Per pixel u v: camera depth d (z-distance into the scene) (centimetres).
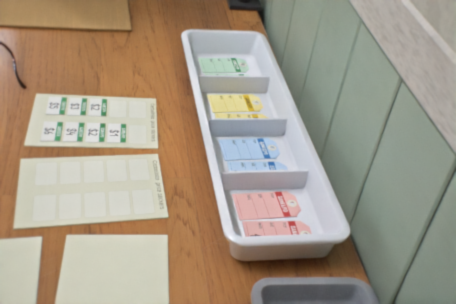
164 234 51.7
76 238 50.0
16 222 50.7
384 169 50.5
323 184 54.2
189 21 83.6
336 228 51.0
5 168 55.8
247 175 55.6
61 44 74.3
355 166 56.3
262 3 91.3
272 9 85.6
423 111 44.4
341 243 53.5
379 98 51.4
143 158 59.1
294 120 61.9
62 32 76.7
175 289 47.3
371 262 53.2
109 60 72.9
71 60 71.8
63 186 54.7
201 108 61.2
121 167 57.6
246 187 56.6
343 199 59.3
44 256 48.4
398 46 47.7
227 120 61.7
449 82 40.7
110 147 59.9
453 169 40.9
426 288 44.2
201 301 46.7
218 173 53.5
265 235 52.4
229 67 74.2
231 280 48.7
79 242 49.7
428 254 43.8
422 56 44.1
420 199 44.8
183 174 58.1
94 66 71.4
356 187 56.1
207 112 66.2
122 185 55.7
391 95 49.3
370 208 53.2
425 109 43.6
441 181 42.0
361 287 47.1
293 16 75.7
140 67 72.6
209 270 49.2
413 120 45.8
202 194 56.2
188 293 47.1
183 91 69.6
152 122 63.9
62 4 81.6
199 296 47.0
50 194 53.7
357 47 56.0
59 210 52.3
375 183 52.2
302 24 72.1
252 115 66.6
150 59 74.3
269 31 87.2
